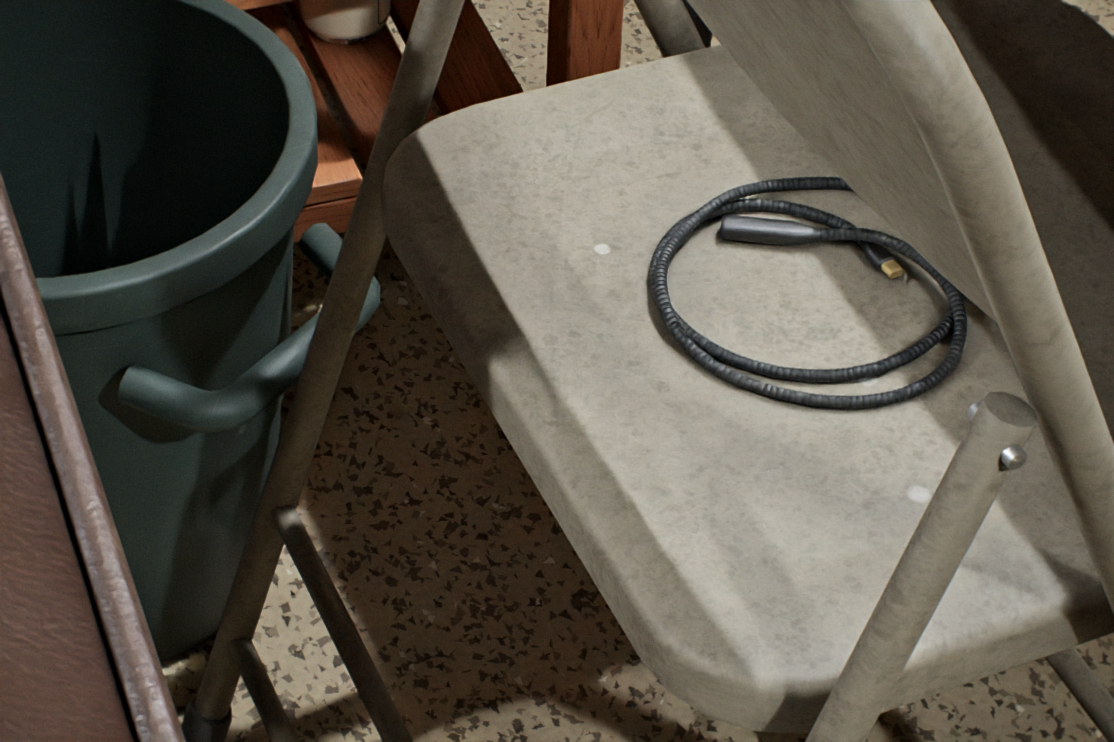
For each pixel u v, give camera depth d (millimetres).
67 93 1523
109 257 1601
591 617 1594
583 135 1214
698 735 1529
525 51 2023
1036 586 1012
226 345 1386
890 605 911
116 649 292
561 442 1061
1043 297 817
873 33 748
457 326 1124
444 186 1181
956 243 850
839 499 1047
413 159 1194
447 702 1540
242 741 1514
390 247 1844
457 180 1184
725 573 1012
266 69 1438
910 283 1147
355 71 1804
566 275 1142
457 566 1621
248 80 1463
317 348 1319
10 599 290
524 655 1569
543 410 1075
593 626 1588
